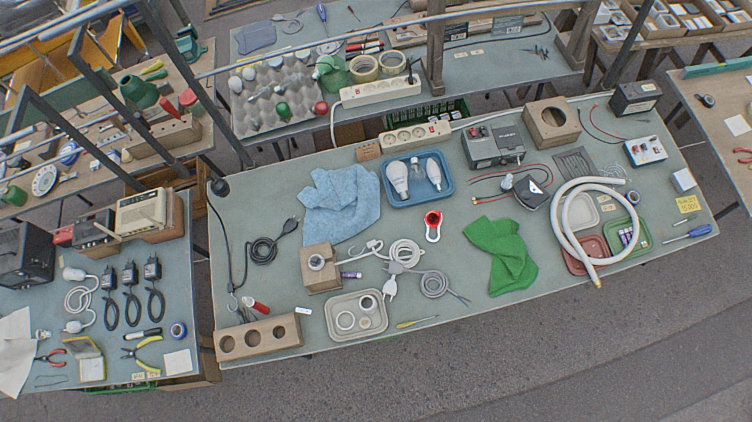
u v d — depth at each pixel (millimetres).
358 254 1036
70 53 749
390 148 1139
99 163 1257
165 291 1061
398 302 988
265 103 1246
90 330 1029
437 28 1016
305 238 1068
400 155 1154
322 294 1013
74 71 1903
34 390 961
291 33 1404
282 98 1255
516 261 987
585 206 1039
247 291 1032
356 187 1080
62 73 1917
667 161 1072
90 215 1051
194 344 995
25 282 1064
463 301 974
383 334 960
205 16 2638
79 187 1244
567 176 1078
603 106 1167
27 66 2015
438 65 1126
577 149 1109
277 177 1162
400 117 2039
